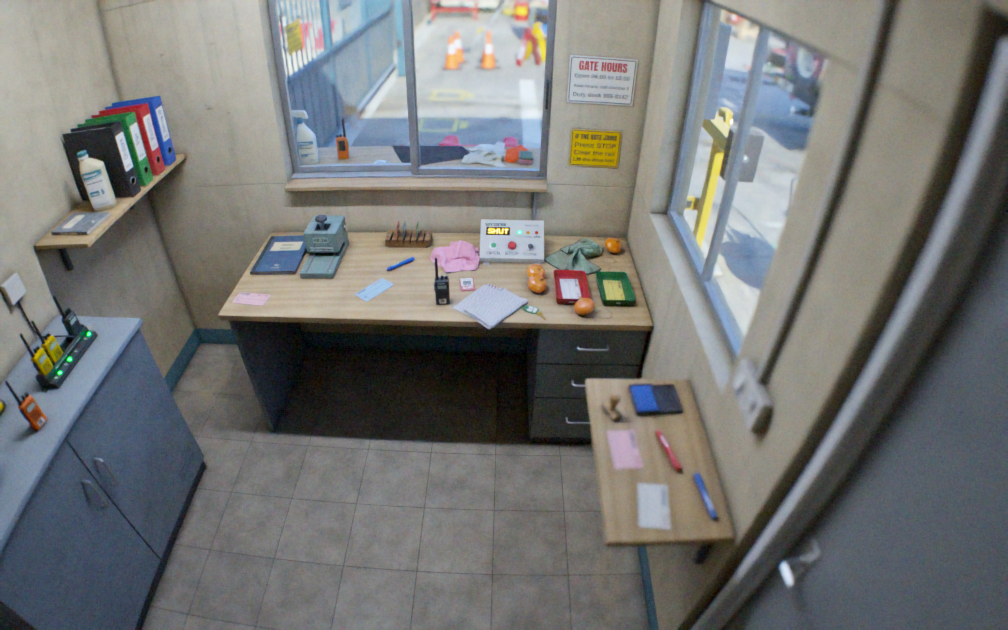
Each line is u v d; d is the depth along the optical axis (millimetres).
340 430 2602
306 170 2487
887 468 805
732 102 7275
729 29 1811
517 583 2022
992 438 572
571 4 1935
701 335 1582
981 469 586
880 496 815
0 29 1329
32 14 1472
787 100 7697
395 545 2138
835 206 871
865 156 772
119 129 1815
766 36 1257
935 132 600
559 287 2248
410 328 2964
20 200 1597
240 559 2034
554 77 2122
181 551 2031
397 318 2080
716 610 1344
